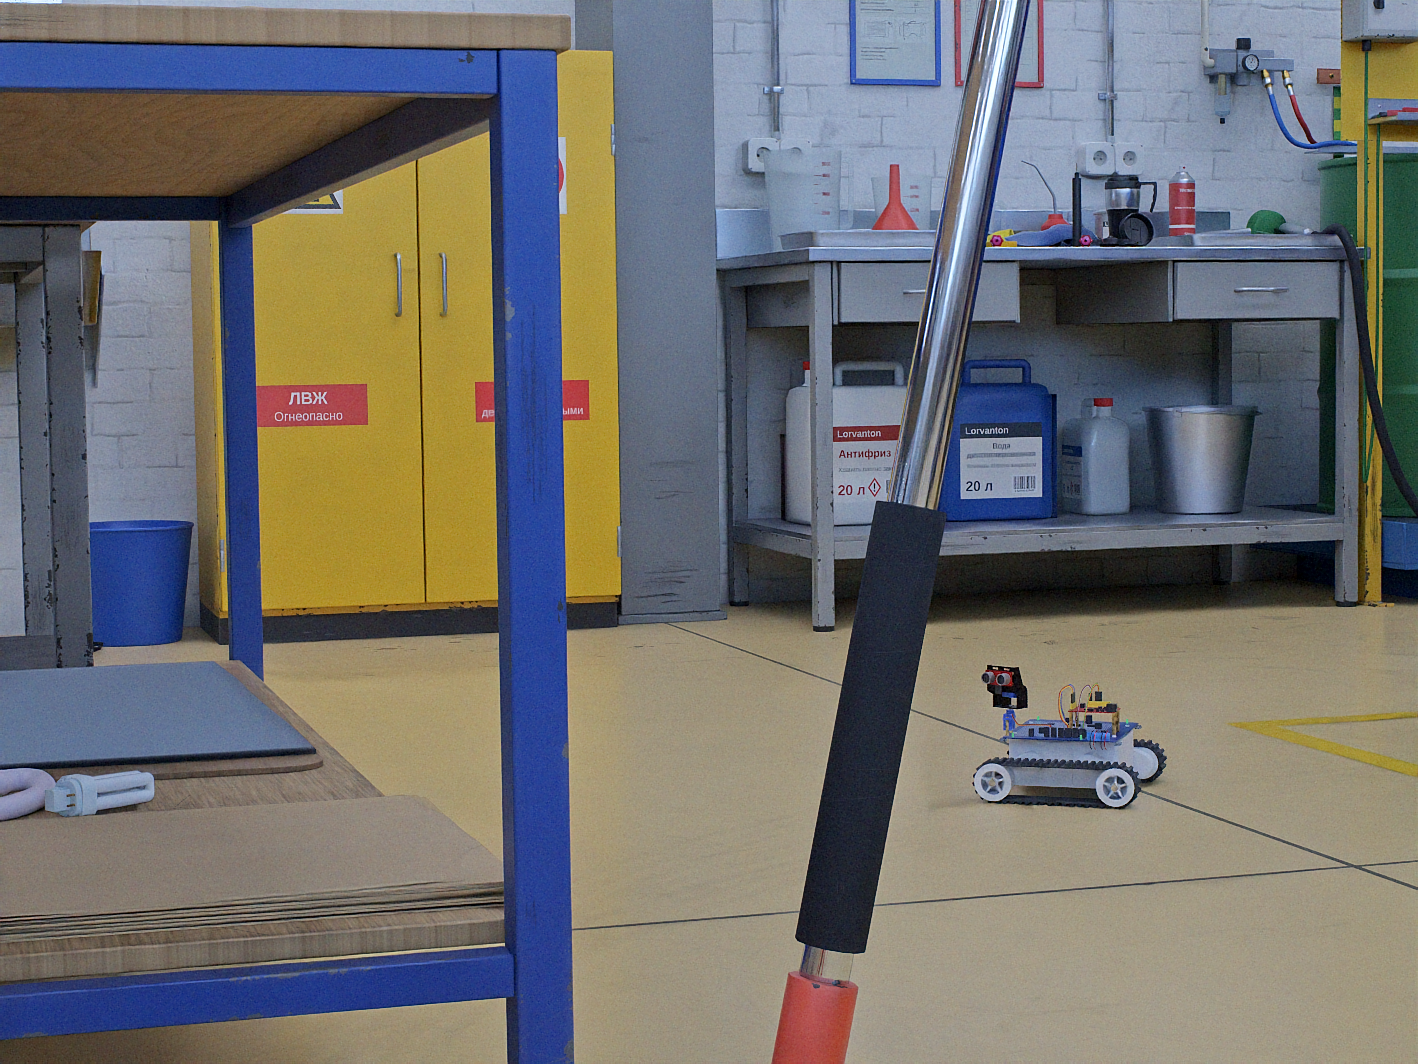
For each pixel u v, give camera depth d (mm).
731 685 4886
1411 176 6239
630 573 5991
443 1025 2451
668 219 5963
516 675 1762
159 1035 2426
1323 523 6128
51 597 4623
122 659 5429
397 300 5656
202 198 3315
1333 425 6462
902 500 1500
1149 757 3718
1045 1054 2322
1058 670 5042
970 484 6167
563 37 1743
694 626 5925
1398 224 6263
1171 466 6335
